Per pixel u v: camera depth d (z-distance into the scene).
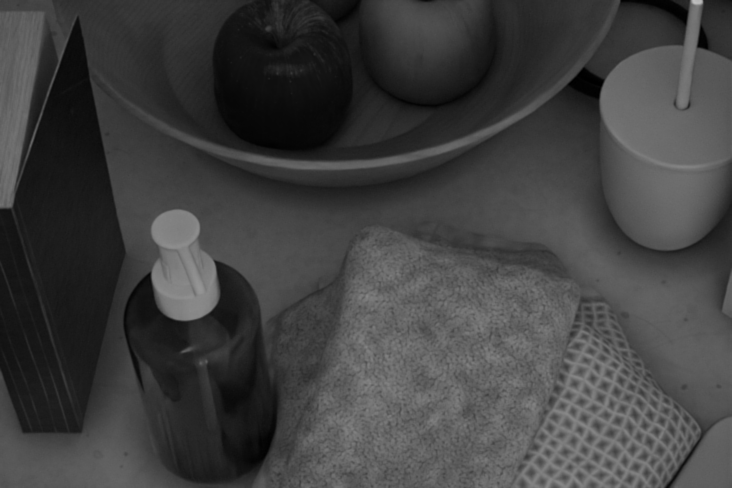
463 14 0.901
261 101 0.886
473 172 0.927
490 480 0.739
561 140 0.939
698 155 0.809
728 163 0.813
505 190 0.919
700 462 0.795
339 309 0.793
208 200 0.920
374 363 0.777
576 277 0.883
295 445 0.773
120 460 0.825
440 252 0.805
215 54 0.902
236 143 0.912
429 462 0.753
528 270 0.791
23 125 0.720
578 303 0.804
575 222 0.905
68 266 0.788
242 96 0.890
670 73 0.841
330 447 0.765
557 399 0.783
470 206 0.913
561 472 0.771
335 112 0.908
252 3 0.907
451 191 0.920
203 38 0.969
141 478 0.818
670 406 0.792
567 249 0.894
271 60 0.879
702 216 0.845
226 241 0.903
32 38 0.750
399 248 0.802
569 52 0.871
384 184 0.924
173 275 0.715
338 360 0.780
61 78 0.747
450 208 0.913
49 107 0.734
